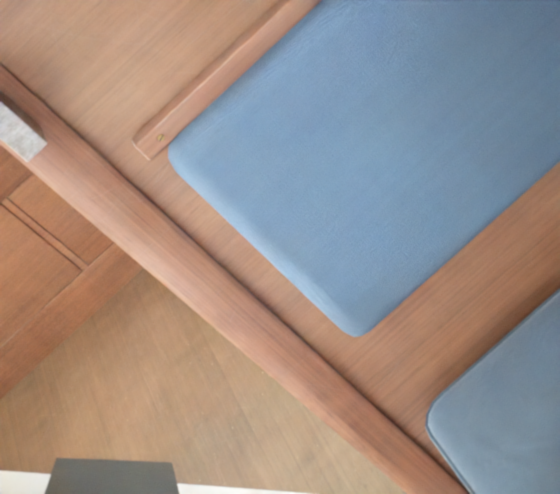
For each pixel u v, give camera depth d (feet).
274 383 6.528
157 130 2.813
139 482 0.215
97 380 7.718
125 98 2.807
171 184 2.966
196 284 3.095
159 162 2.923
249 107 2.769
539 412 3.212
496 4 2.861
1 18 2.610
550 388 3.240
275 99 2.777
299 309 3.306
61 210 7.807
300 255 3.025
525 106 3.043
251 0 2.797
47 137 2.745
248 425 6.444
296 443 6.105
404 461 3.701
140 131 2.842
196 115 2.830
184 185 2.980
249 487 6.124
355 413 3.525
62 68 2.716
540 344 3.375
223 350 7.030
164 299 7.817
